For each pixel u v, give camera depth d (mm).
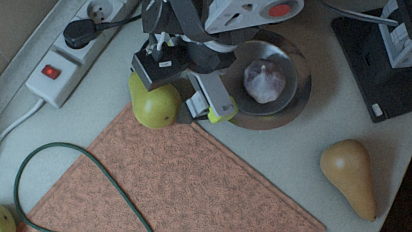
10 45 598
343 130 618
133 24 669
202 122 620
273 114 563
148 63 472
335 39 665
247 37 449
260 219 573
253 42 597
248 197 582
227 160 599
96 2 646
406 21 488
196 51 491
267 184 588
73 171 591
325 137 614
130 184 587
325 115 625
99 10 648
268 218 573
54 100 593
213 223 571
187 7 398
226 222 571
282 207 578
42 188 586
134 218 572
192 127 613
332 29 671
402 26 507
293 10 392
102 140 606
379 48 590
